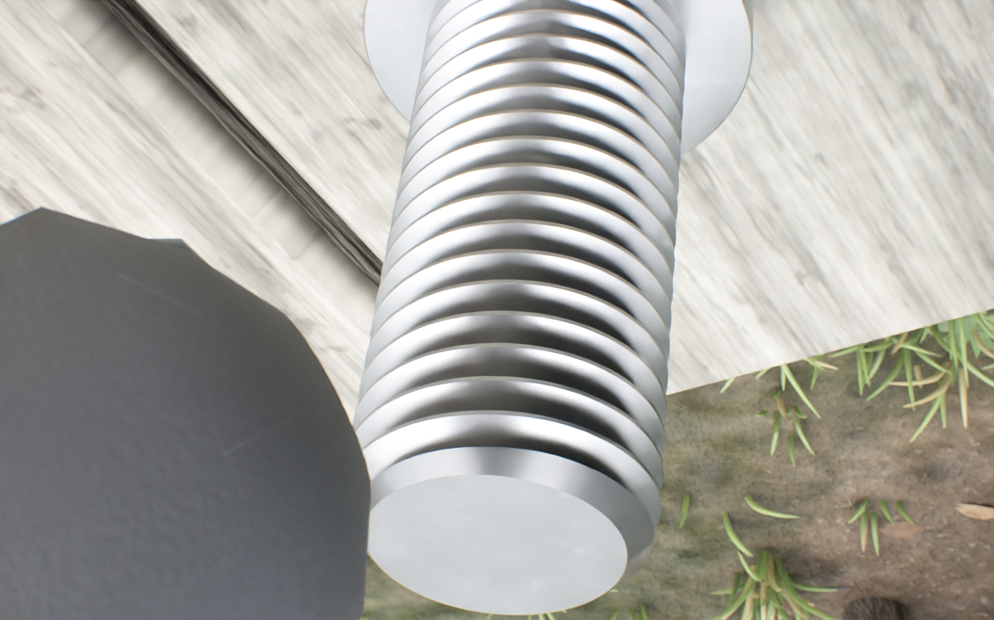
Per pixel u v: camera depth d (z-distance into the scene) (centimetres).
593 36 12.6
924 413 142.2
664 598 169.0
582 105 12.1
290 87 17.2
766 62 16.3
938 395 136.8
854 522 155.6
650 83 12.6
